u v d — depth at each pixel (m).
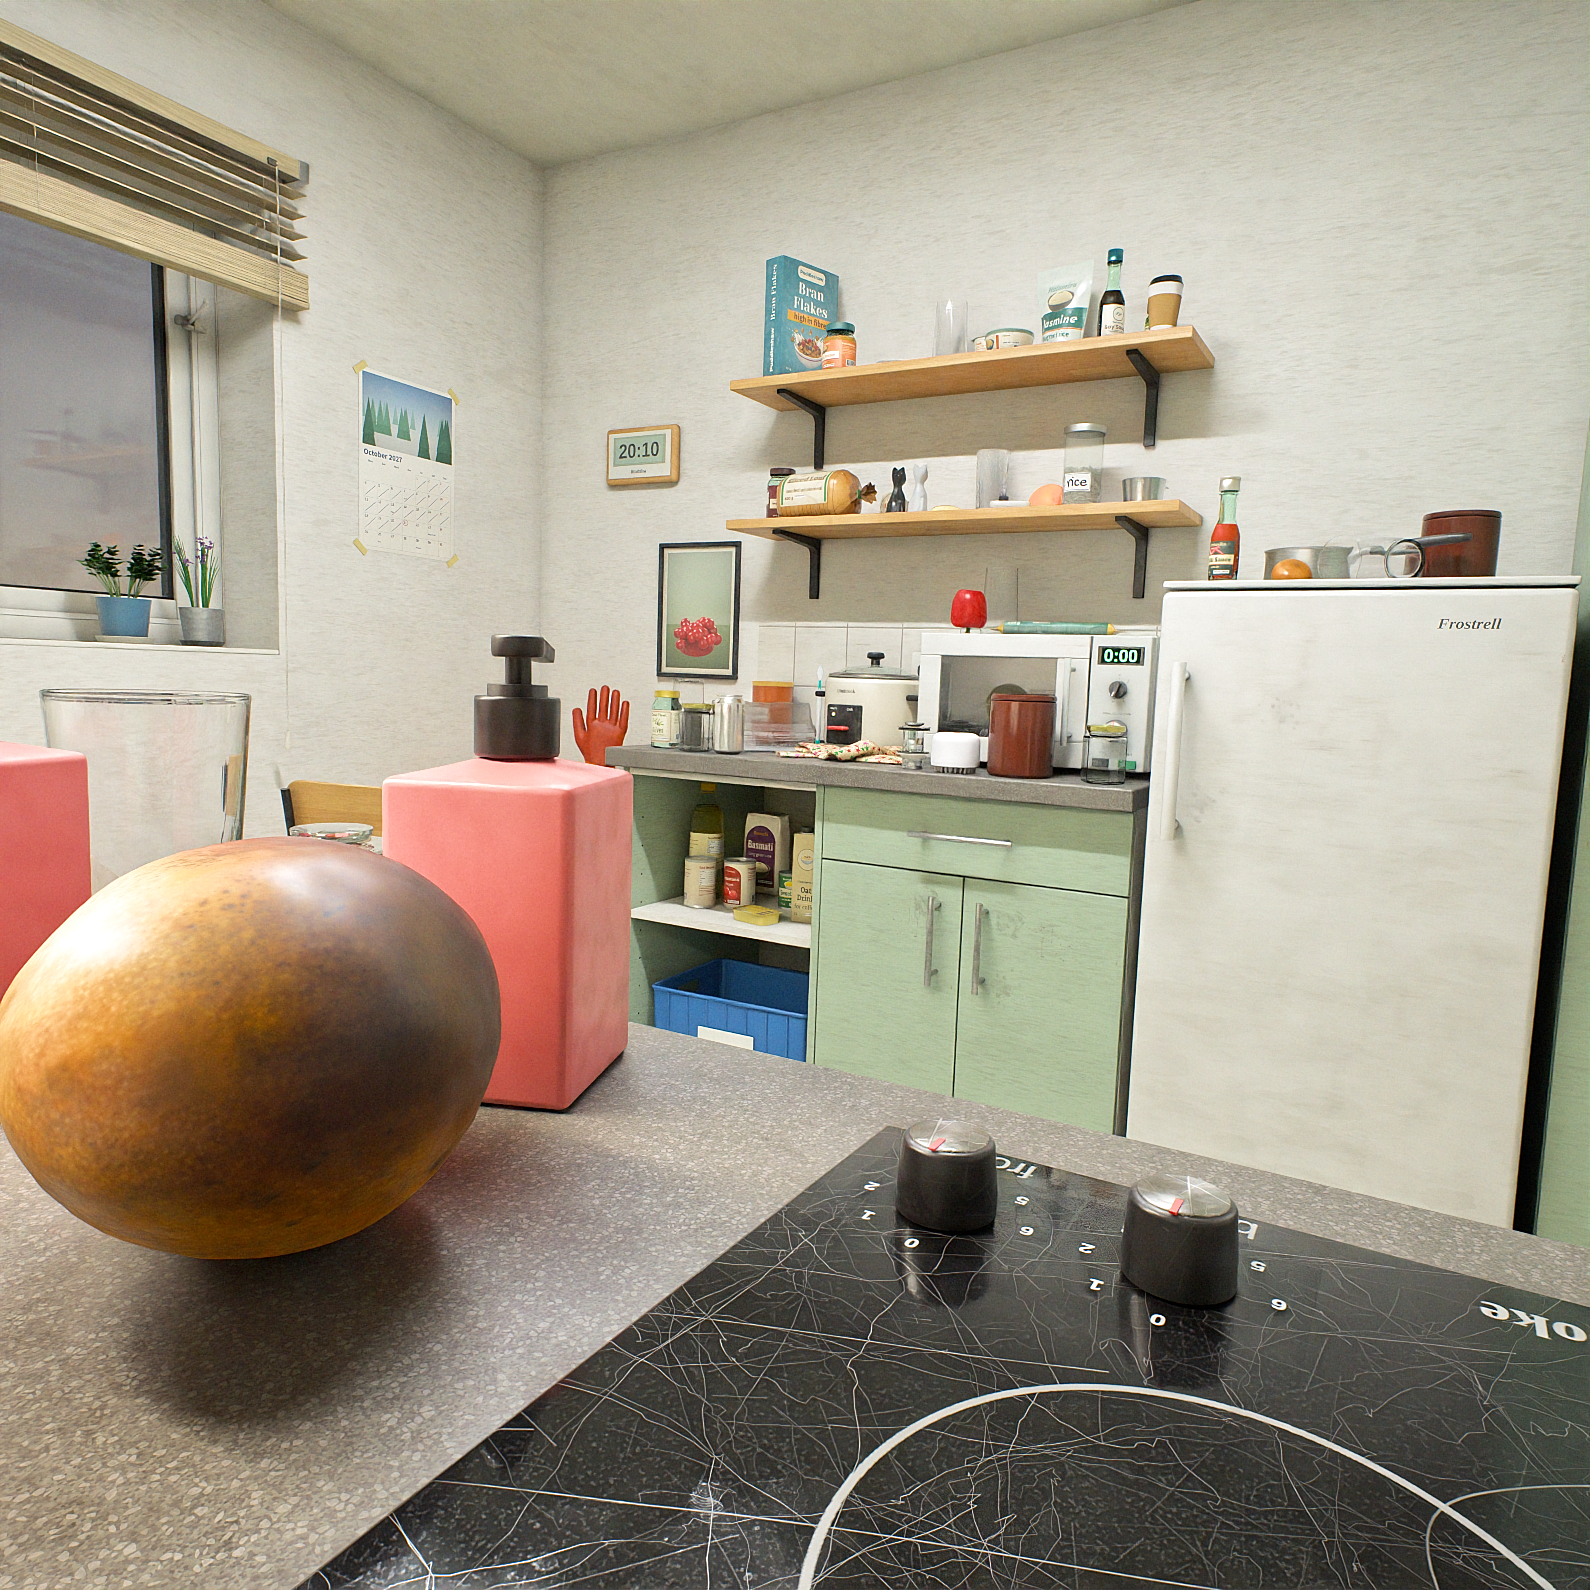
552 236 3.159
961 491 2.615
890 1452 0.241
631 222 3.022
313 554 2.624
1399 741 1.649
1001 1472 0.237
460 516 2.997
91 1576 0.211
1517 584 1.569
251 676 2.514
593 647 3.198
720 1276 0.308
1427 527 1.971
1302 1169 1.760
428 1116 0.296
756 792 2.893
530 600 3.249
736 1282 0.305
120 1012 0.256
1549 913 1.848
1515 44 2.039
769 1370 0.268
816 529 2.614
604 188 3.058
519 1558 0.210
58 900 0.471
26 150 2.013
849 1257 0.320
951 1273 0.314
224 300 2.568
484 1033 0.321
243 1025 0.261
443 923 0.321
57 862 0.470
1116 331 2.245
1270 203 2.251
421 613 2.910
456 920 0.330
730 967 2.745
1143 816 1.957
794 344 2.606
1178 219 2.338
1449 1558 0.219
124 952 0.265
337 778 2.731
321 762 2.688
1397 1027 1.679
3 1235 0.330
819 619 2.827
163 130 2.260
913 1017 2.132
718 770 2.265
